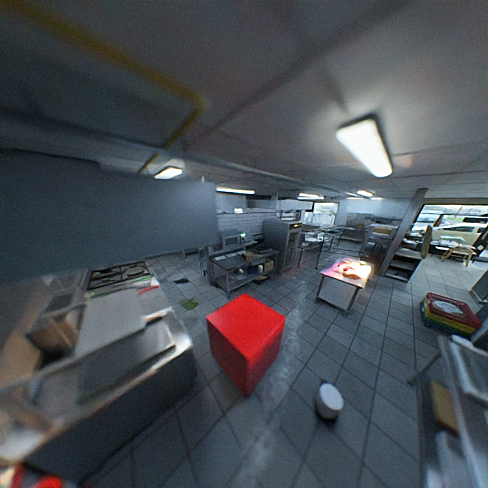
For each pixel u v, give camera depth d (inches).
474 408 32.04
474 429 28.97
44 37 14.38
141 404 38.94
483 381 35.57
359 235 291.00
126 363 38.41
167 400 45.34
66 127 24.31
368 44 14.21
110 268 86.50
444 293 121.33
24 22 13.19
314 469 38.80
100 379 35.18
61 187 18.61
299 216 376.03
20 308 36.75
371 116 24.65
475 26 12.57
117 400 33.81
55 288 54.22
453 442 36.95
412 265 140.89
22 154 49.20
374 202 261.33
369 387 56.76
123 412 35.96
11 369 29.80
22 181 16.65
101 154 51.06
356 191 154.21
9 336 31.69
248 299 67.21
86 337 30.13
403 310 99.86
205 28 13.28
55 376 35.62
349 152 42.78
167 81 15.25
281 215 331.83
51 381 34.62
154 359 39.54
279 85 19.15
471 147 37.01
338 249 235.40
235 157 50.65
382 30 13.05
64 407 30.39
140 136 36.16
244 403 51.20
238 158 51.68
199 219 32.75
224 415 48.22
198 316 89.56
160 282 125.33
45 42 14.84
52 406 30.48
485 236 189.27
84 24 13.22
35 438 26.38
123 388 33.74
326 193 188.14
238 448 41.78
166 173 71.21
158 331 48.55
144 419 41.43
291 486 36.37
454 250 184.52
